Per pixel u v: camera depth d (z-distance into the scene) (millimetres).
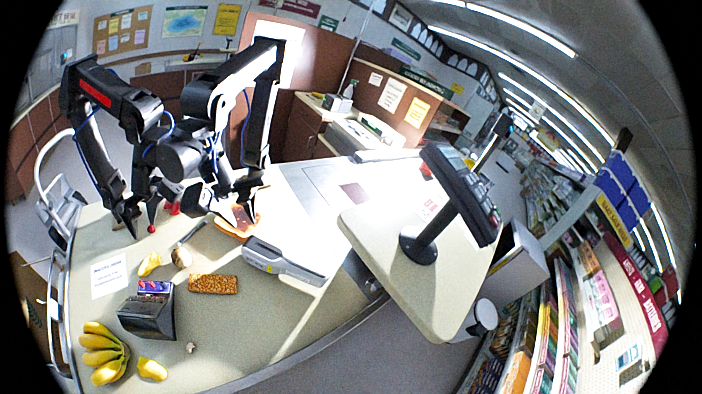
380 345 1078
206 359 221
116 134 1317
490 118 7038
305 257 495
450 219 289
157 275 282
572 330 467
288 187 666
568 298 690
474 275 345
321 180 761
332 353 956
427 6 3451
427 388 867
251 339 296
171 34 1775
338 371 874
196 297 303
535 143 14425
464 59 6260
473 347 1181
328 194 714
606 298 334
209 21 2128
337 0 3226
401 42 5208
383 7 3891
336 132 1302
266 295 382
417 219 418
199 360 212
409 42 5363
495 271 1196
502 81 6208
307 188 698
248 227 470
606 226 1333
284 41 322
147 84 1292
